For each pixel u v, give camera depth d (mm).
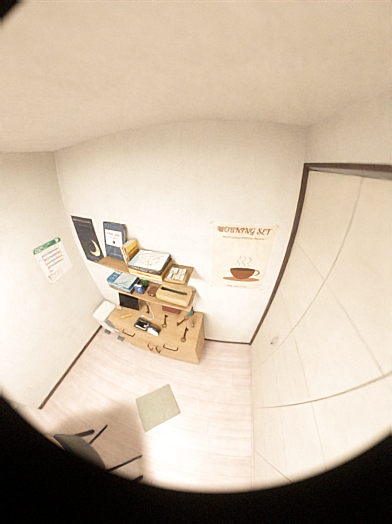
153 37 138
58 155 811
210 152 684
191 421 513
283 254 819
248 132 628
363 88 187
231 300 1019
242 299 1001
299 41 133
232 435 407
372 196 258
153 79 266
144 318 977
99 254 1089
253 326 1138
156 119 580
